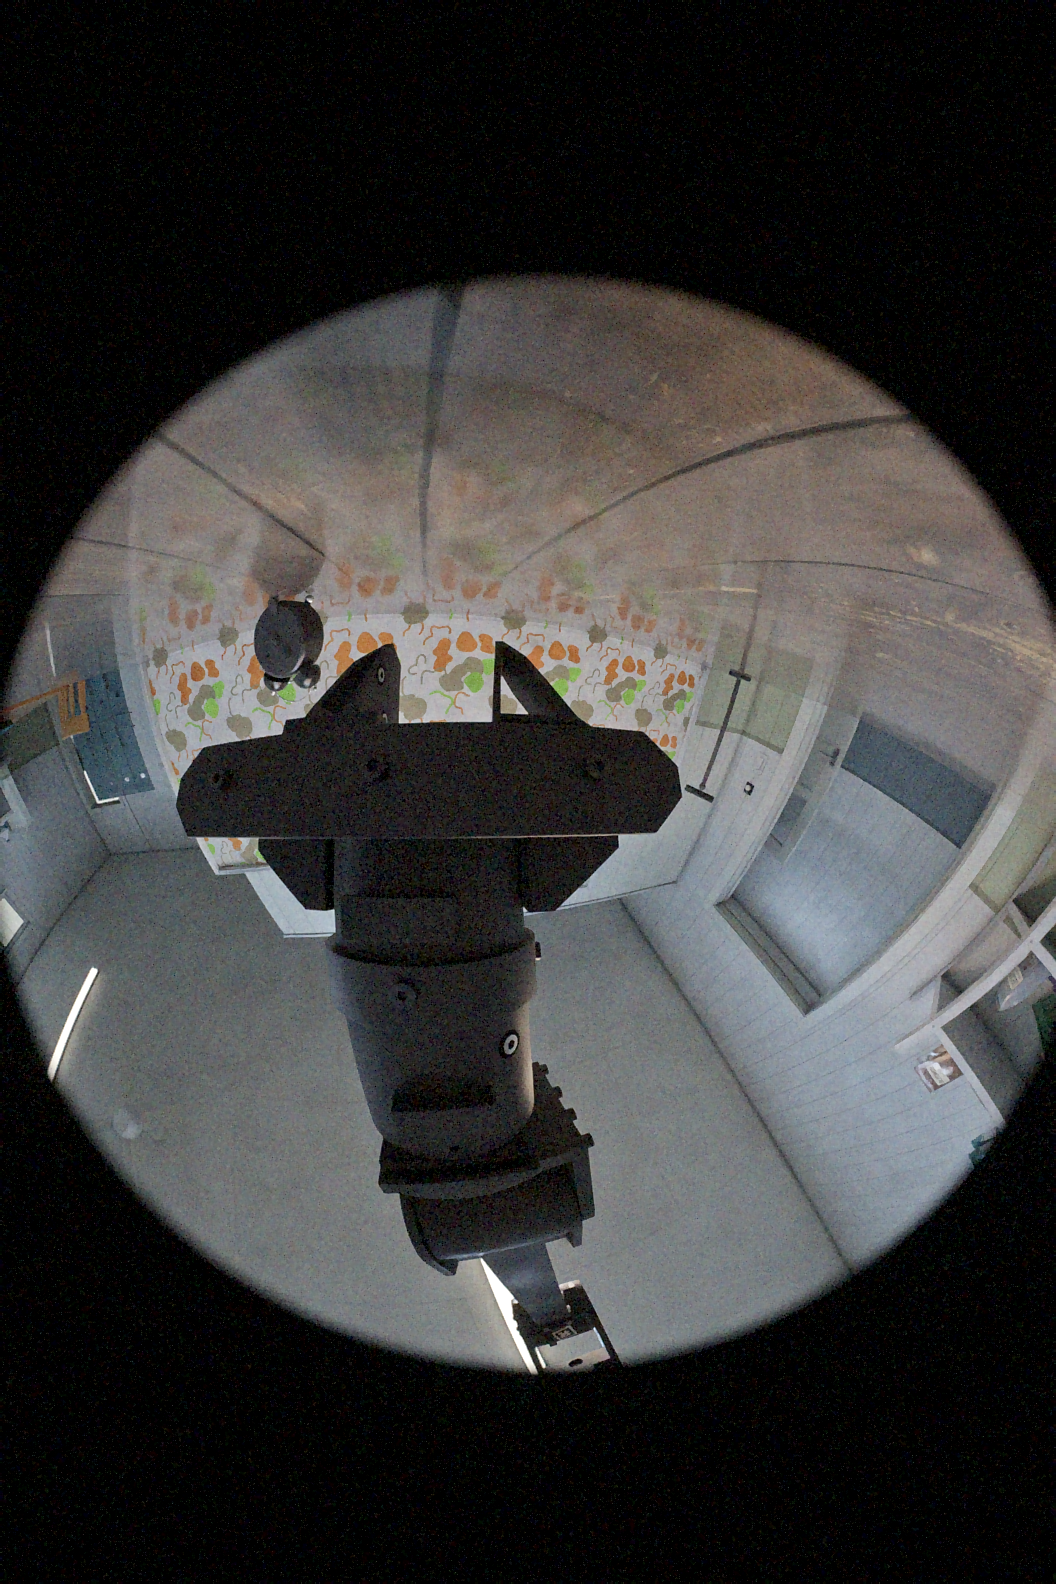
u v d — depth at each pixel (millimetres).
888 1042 513
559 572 217
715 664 728
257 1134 581
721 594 169
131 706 873
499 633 670
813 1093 766
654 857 1747
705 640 400
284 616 229
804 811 1942
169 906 1459
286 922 1135
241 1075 814
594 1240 512
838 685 281
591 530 120
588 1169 55
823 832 1908
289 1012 1303
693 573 147
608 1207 680
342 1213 426
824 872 1897
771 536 68
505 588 307
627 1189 766
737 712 1297
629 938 2367
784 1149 748
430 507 96
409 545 149
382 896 52
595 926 2450
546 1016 1721
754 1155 797
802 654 233
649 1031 1656
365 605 396
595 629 642
